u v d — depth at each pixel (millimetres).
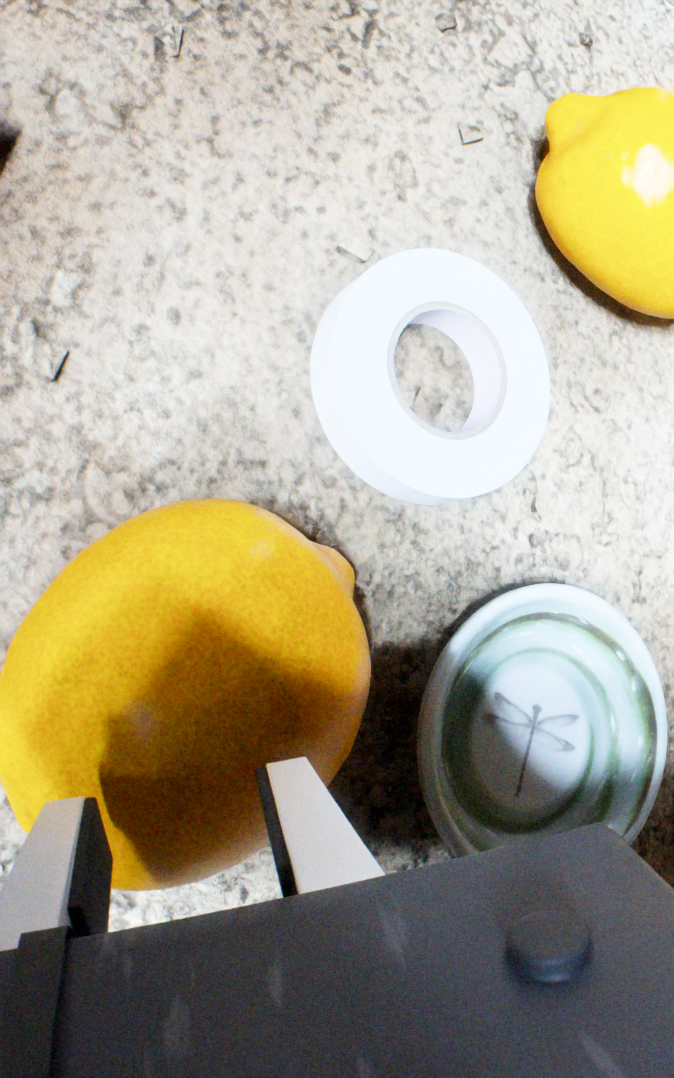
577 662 287
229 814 149
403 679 250
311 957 56
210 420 209
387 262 233
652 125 248
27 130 167
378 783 242
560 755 281
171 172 197
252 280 217
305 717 159
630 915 62
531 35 292
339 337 222
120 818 136
